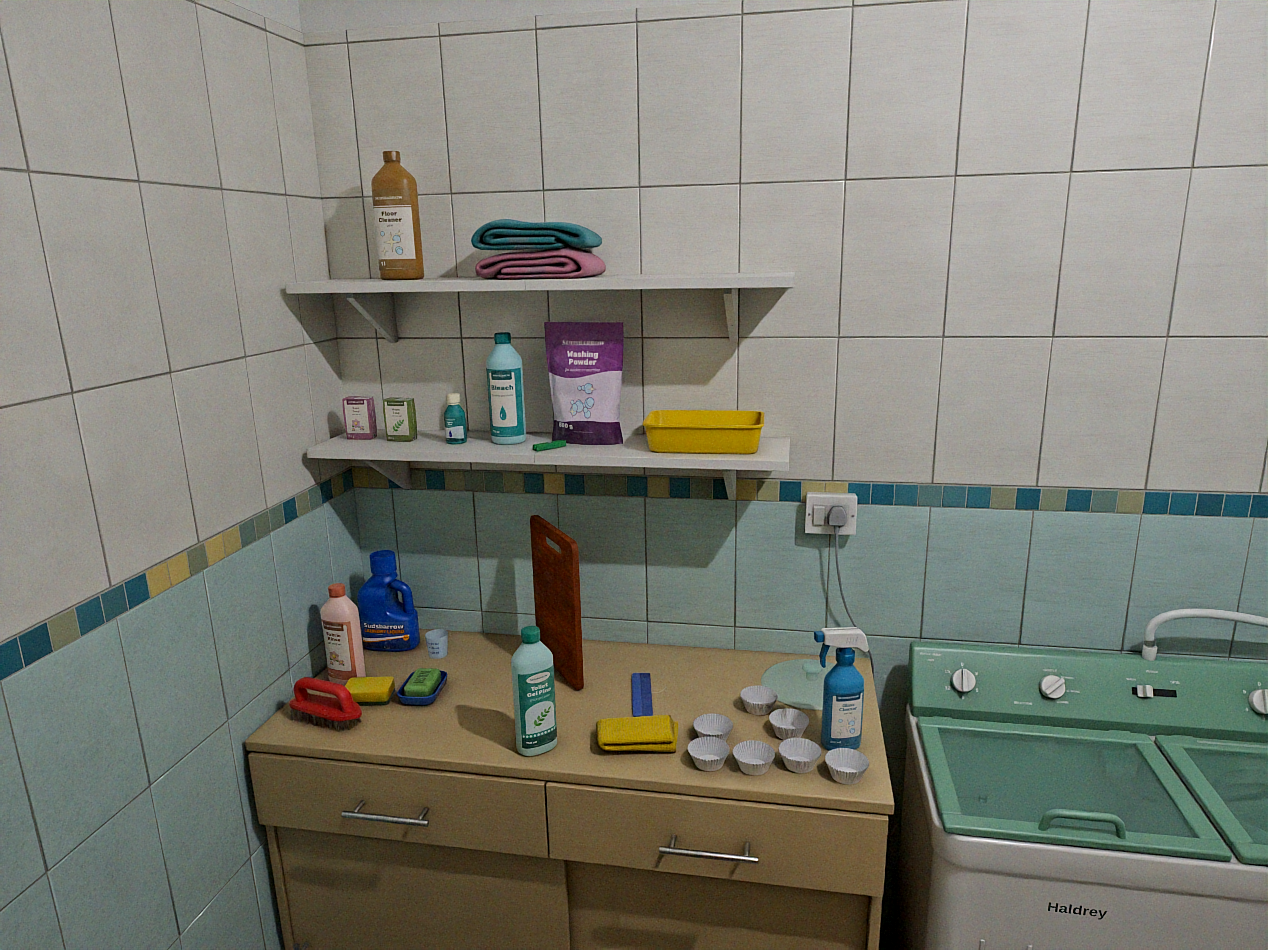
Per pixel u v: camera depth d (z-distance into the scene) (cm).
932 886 147.8
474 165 177.3
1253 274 156.0
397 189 168.4
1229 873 132.8
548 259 161.8
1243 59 147.6
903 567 182.8
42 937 120.7
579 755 155.4
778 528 185.7
